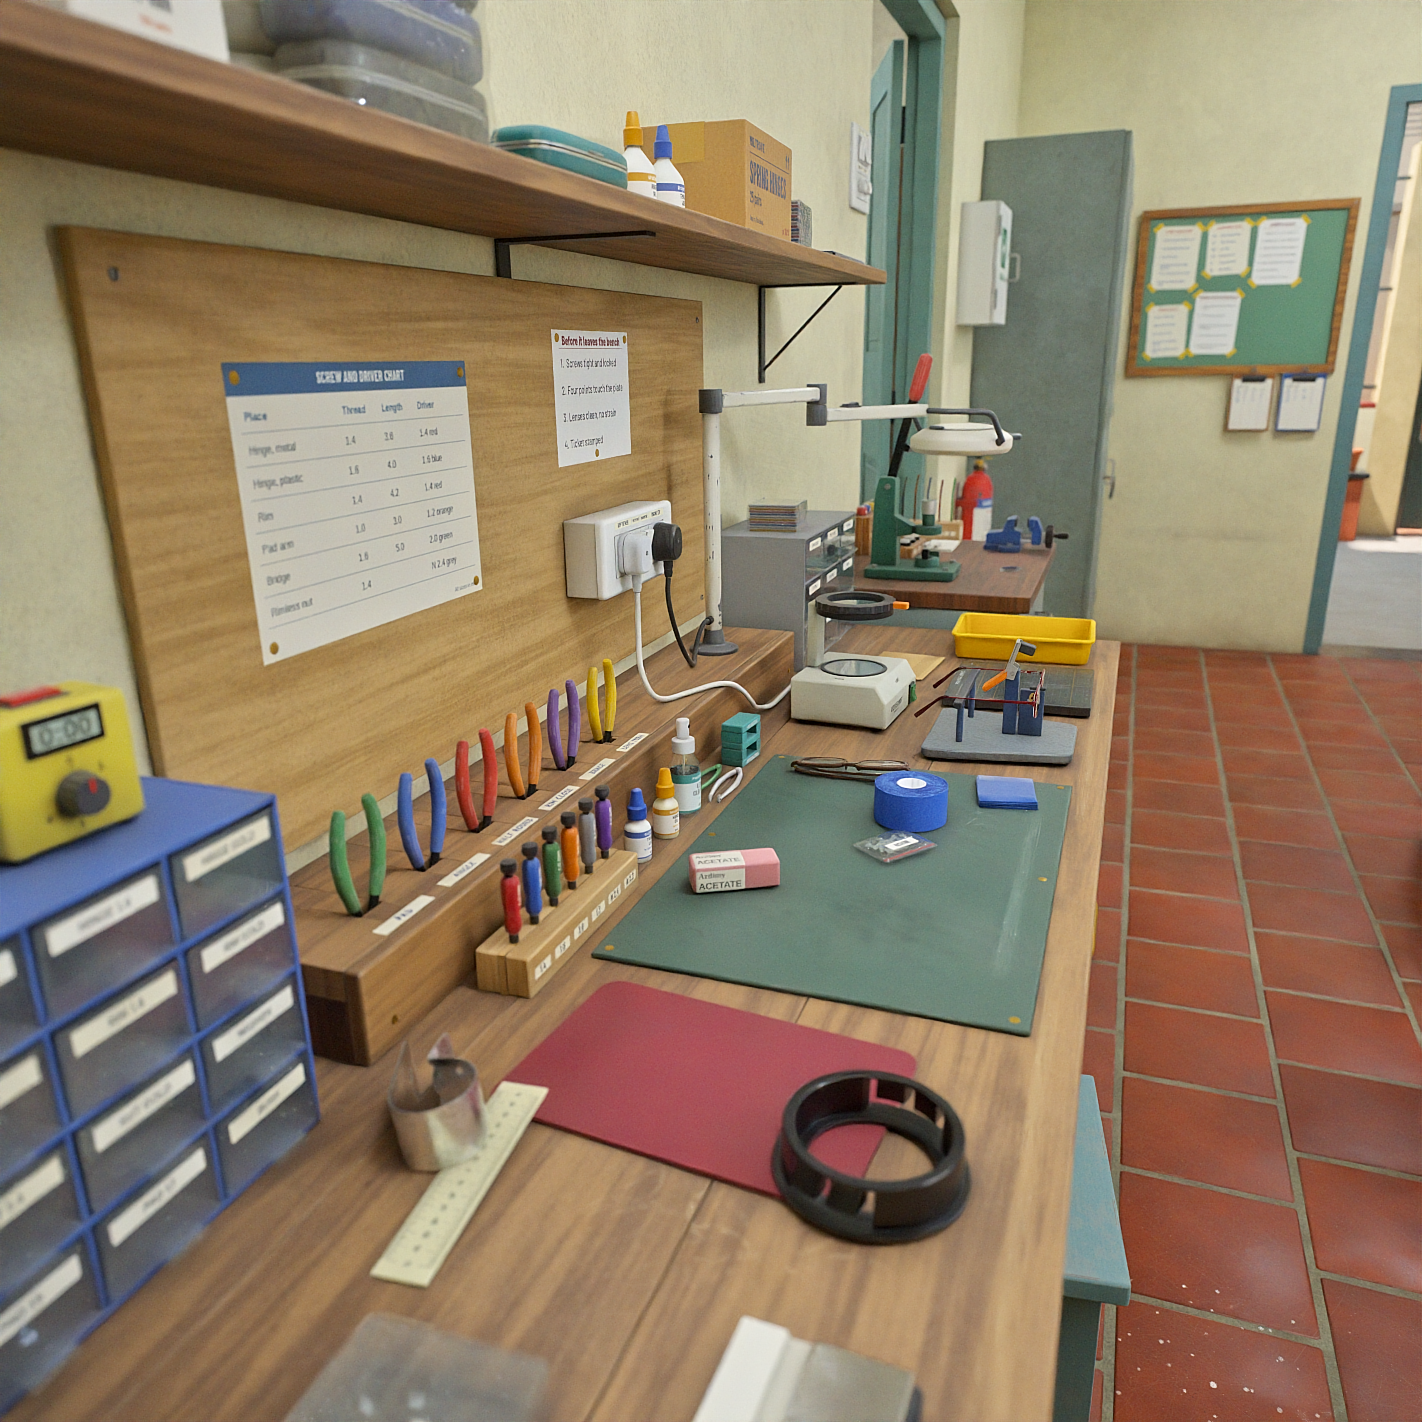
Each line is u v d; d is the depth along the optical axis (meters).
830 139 2.115
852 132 2.240
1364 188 4.327
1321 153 4.342
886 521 2.097
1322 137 4.326
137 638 0.718
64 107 0.517
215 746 0.782
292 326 0.815
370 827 0.823
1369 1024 2.198
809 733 1.423
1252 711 4.109
